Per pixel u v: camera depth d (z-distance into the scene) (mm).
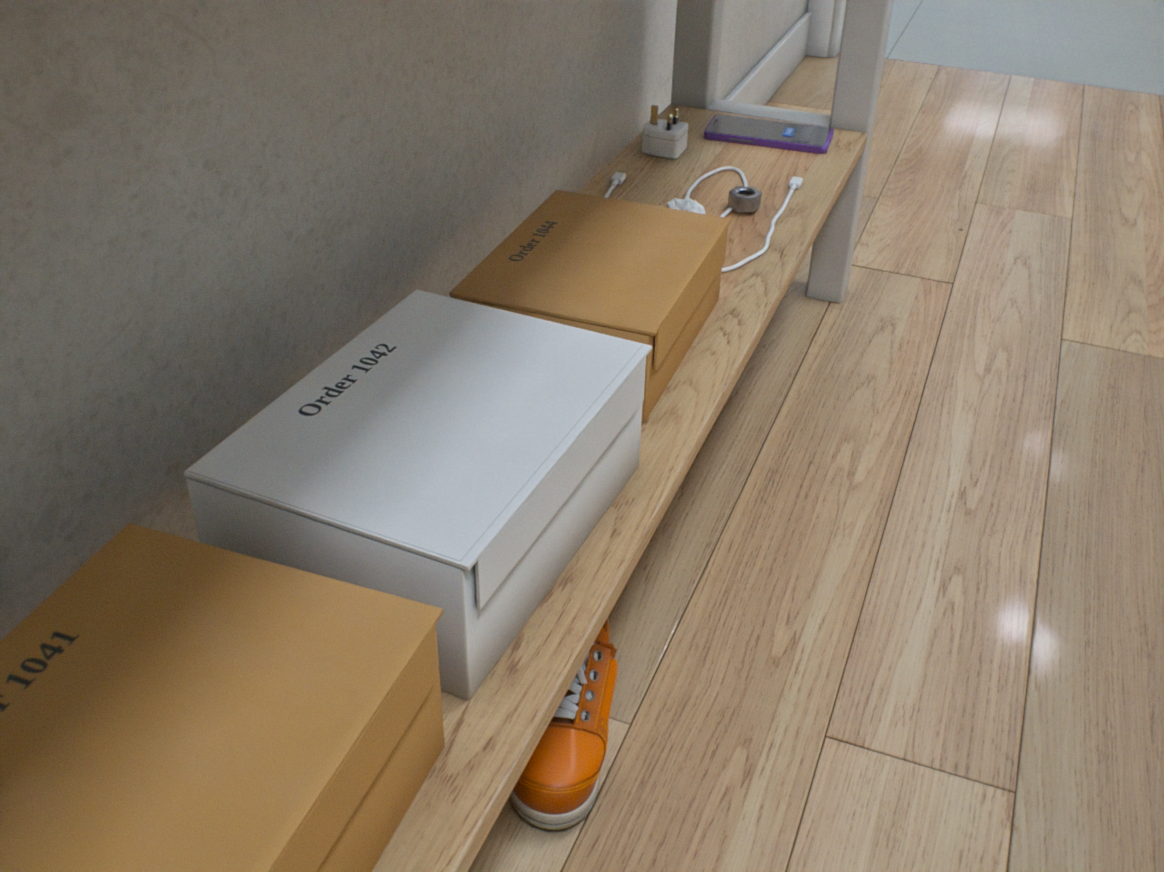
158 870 432
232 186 772
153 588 563
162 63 682
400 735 536
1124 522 1171
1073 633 1035
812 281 1557
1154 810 874
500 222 1204
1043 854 840
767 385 1379
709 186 1266
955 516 1174
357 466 650
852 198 1475
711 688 973
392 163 966
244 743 484
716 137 1385
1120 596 1077
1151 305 1573
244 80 758
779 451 1266
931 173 1963
